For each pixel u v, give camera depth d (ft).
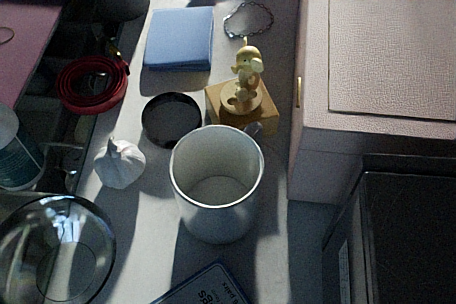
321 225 1.472
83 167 1.597
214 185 1.530
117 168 1.454
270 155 1.612
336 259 1.168
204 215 1.221
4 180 1.471
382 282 0.823
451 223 0.881
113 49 1.799
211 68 1.827
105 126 1.686
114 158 1.452
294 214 1.493
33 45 1.865
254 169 1.360
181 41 1.843
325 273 1.312
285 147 1.629
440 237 0.866
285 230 1.465
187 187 1.485
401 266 0.838
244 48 1.423
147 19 1.978
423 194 0.913
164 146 1.611
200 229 1.334
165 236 1.459
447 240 0.863
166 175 1.575
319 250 1.429
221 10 2.002
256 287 1.371
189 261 1.415
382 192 0.917
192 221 1.308
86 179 1.570
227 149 1.401
